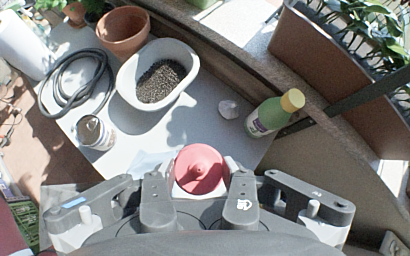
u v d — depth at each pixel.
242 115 0.490
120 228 0.051
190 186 0.149
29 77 0.458
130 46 0.392
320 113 0.353
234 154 0.459
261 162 0.965
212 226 0.055
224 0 0.415
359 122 0.317
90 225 0.058
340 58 0.246
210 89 0.501
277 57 0.370
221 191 0.431
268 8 0.427
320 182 0.640
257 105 0.488
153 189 0.073
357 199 0.510
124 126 0.450
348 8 0.205
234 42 0.374
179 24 0.459
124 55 0.432
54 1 0.353
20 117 1.203
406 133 0.221
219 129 0.473
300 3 0.276
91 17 0.458
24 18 0.566
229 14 0.400
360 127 0.325
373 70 0.255
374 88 0.213
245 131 0.478
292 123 0.487
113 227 0.052
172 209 0.053
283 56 0.353
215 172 0.152
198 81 0.505
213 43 0.441
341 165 0.450
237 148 0.464
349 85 0.272
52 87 0.439
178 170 0.152
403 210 0.317
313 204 0.060
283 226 0.051
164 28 0.466
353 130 0.349
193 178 0.150
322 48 0.260
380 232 0.540
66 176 1.139
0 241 0.123
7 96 1.236
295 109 0.287
